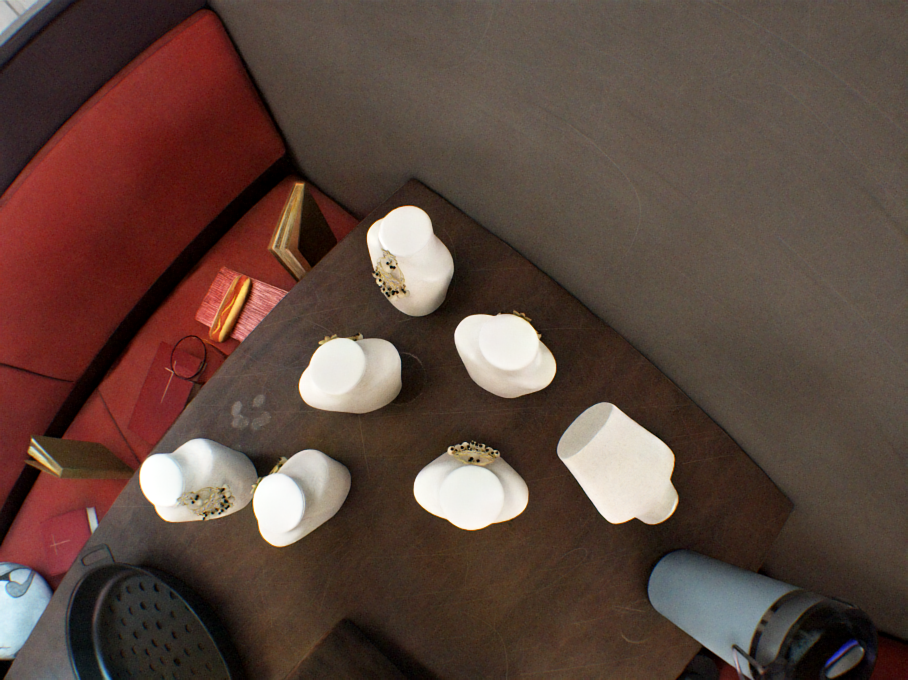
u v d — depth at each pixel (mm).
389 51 327
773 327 260
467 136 369
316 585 404
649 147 232
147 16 372
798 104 133
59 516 662
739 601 232
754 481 407
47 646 374
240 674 357
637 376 445
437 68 309
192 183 642
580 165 296
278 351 468
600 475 355
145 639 381
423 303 420
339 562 409
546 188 353
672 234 280
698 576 300
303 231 609
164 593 397
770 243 212
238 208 848
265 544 416
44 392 607
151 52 413
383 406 448
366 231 502
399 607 396
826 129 130
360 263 491
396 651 383
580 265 415
